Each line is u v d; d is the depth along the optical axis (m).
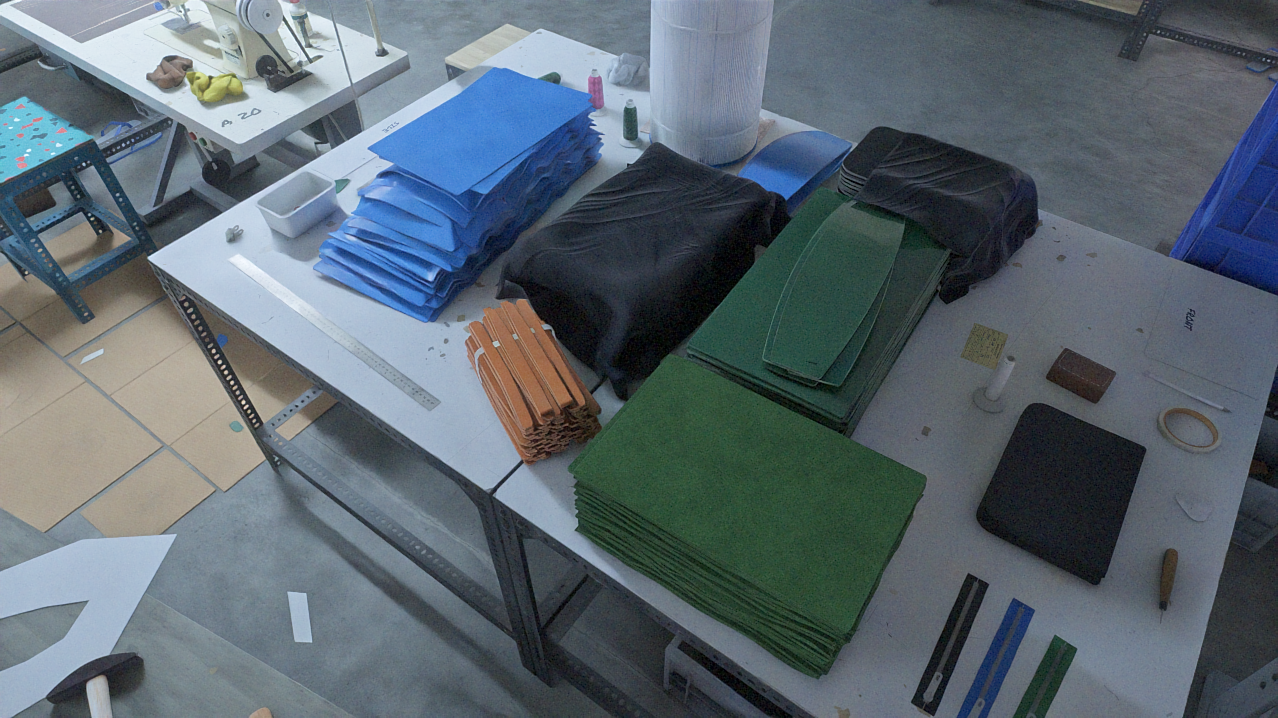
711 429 1.130
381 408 1.373
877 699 1.049
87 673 1.344
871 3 4.073
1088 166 3.131
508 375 1.294
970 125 3.326
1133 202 2.979
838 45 3.782
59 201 3.001
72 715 1.327
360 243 1.590
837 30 3.881
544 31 2.277
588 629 1.897
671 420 1.141
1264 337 1.476
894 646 1.095
